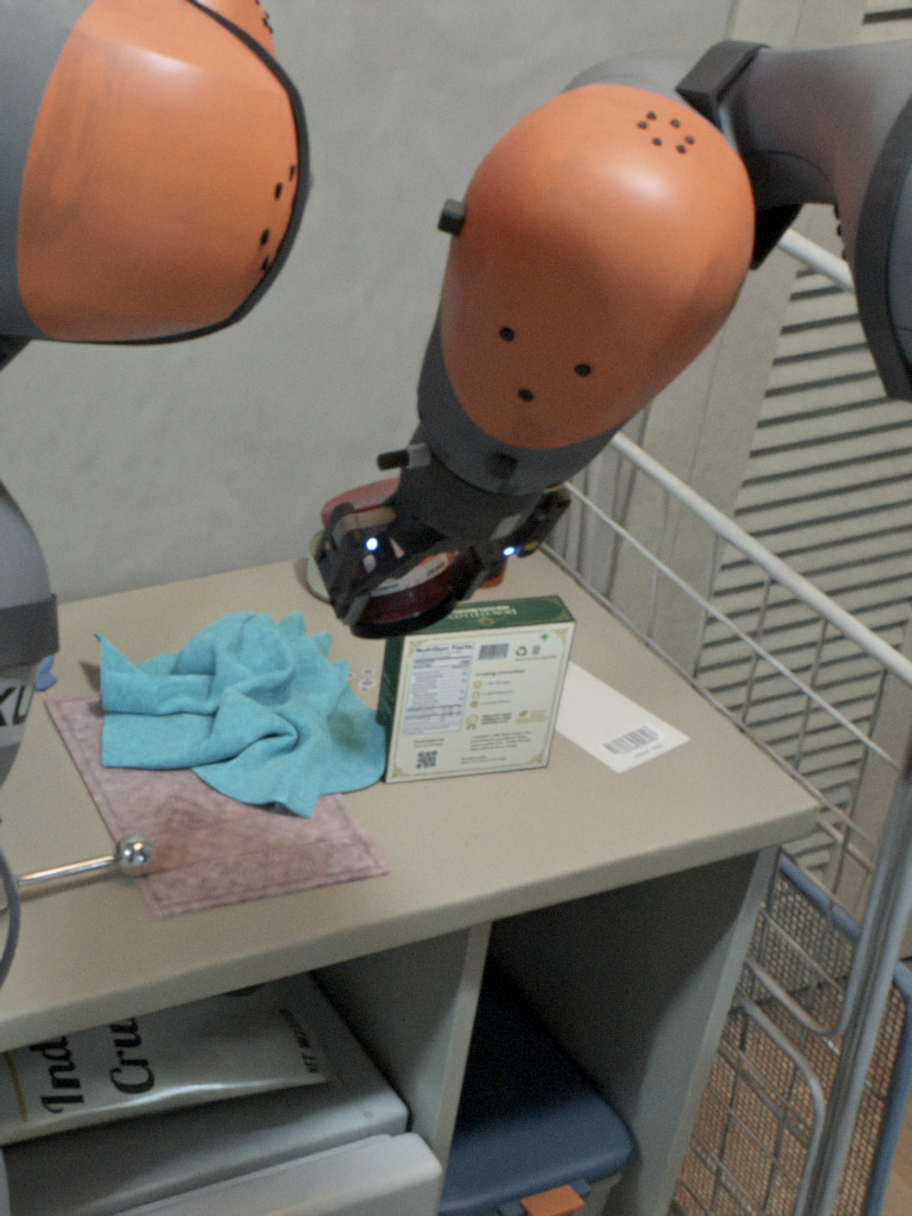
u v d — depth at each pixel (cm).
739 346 180.3
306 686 155.4
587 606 168.5
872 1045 155.2
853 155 78.3
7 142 67.1
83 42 66.7
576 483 182.3
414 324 164.1
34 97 66.7
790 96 86.2
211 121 68.2
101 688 154.6
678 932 167.0
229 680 151.6
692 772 150.8
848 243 79.6
